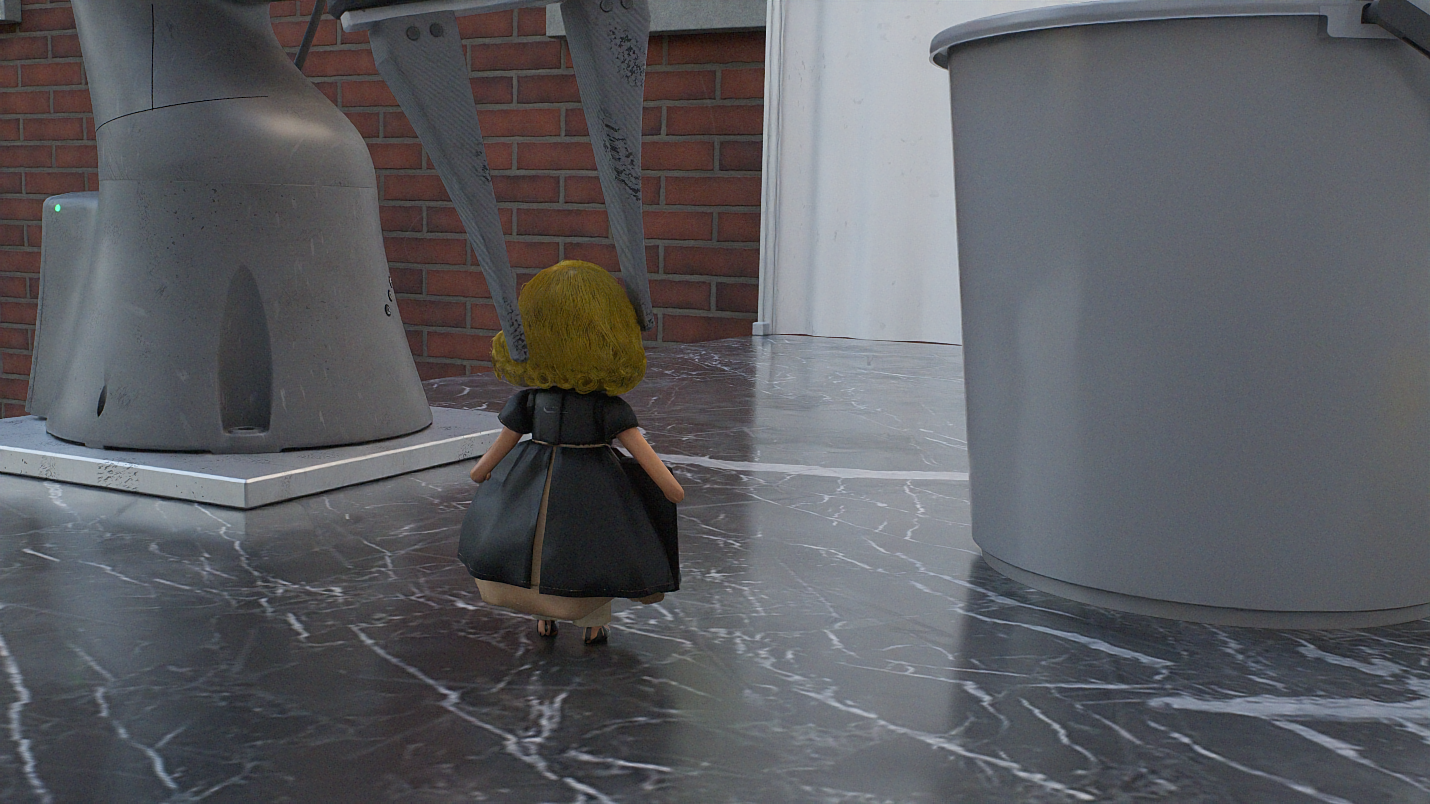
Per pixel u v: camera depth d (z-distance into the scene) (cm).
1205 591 56.3
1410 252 52.8
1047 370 58.7
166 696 45.5
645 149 270.5
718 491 82.6
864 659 51.1
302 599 57.3
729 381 140.4
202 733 42.3
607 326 49.8
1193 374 54.7
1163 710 46.4
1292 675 50.5
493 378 138.1
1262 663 51.8
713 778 39.8
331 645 51.3
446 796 38.2
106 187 85.7
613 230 51.4
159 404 81.7
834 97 196.2
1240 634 55.5
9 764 39.6
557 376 50.1
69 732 42.2
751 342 187.5
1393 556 55.9
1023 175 58.2
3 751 40.6
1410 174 52.1
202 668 48.4
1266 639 54.9
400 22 46.1
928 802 38.5
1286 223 52.6
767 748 42.2
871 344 188.9
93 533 68.1
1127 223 54.9
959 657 51.7
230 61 86.2
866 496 82.1
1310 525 55.0
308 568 62.4
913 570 64.6
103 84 85.1
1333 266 52.7
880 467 92.2
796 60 198.7
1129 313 55.5
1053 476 59.3
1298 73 51.4
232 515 72.9
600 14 49.0
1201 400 54.8
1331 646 54.2
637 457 50.4
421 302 299.2
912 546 69.5
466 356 295.2
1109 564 58.0
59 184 346.6
